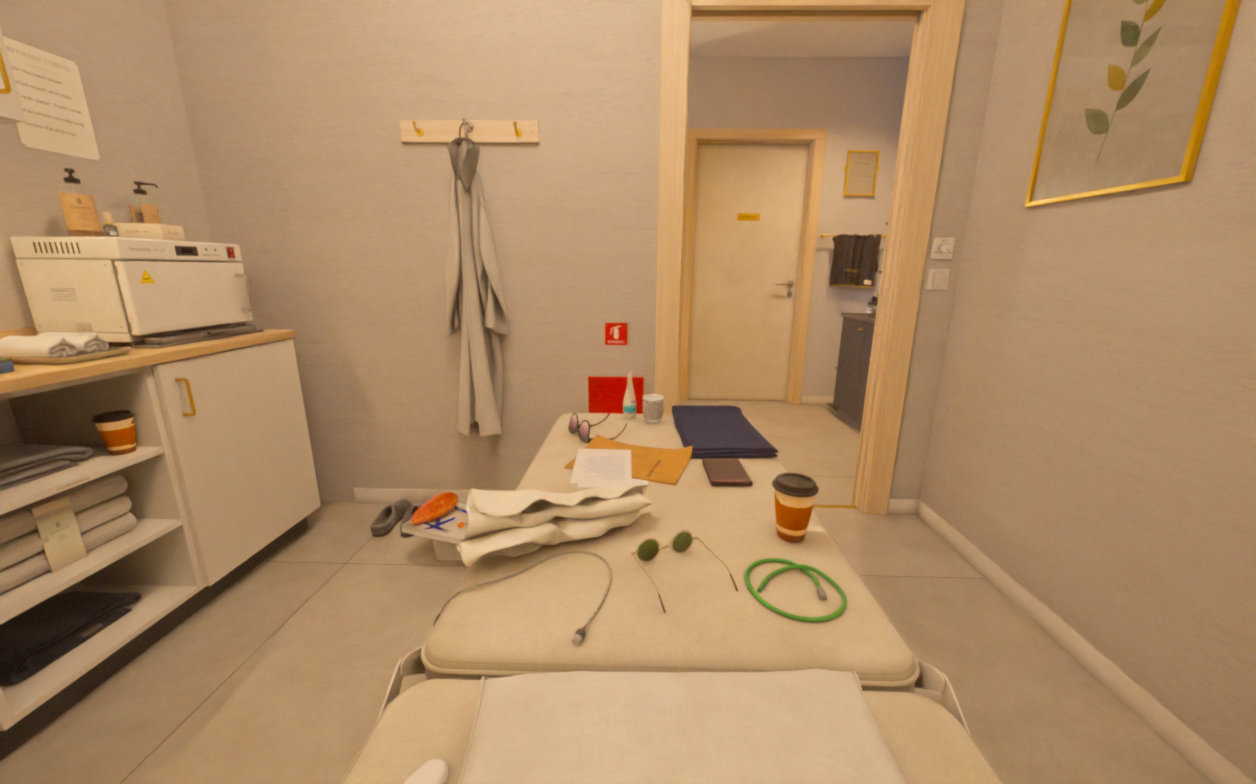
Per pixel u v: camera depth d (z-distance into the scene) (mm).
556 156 1938
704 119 3620
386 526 2056
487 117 1909
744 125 3624
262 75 1892
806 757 428
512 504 856
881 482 2234
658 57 1843
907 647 675
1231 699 1059
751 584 780
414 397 2203
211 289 1666
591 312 2088
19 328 1419
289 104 1915
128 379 1374
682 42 1816
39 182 1470
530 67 1862
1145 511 1246
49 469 1219
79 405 1398
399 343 2143
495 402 2157
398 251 2045
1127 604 1289
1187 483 1151
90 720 1211
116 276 1398
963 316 1973
